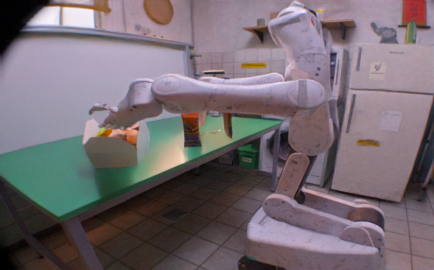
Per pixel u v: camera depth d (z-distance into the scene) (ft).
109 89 4.515
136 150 2.550
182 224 4.993
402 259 3.829
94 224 4.870
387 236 4.505
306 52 1.672
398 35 5.799
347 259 2.717
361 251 2.701
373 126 5.291
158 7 6.989
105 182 2.189
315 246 2.809
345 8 6.128
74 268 3.558
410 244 4.213
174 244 4.346
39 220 4.026
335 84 5.818
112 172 2.439
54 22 4.947
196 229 4.826
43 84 3.420
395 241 4.335
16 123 3.192
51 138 3.741
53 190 1.988
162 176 2.492
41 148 3.339
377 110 5.119
